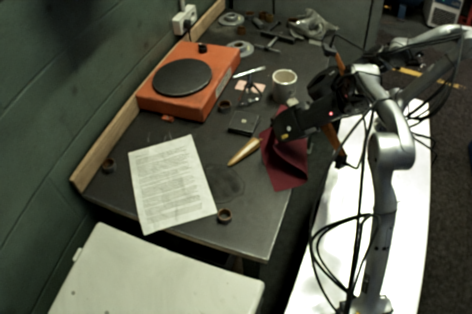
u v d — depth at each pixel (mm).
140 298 740
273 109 1136
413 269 752
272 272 1615
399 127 512
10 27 569
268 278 1595
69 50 782
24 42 624
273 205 895
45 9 653
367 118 1115
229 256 1295
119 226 1233
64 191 890
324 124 823
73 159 907
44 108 749
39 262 809
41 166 779
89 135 958
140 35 1081
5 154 647
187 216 881
